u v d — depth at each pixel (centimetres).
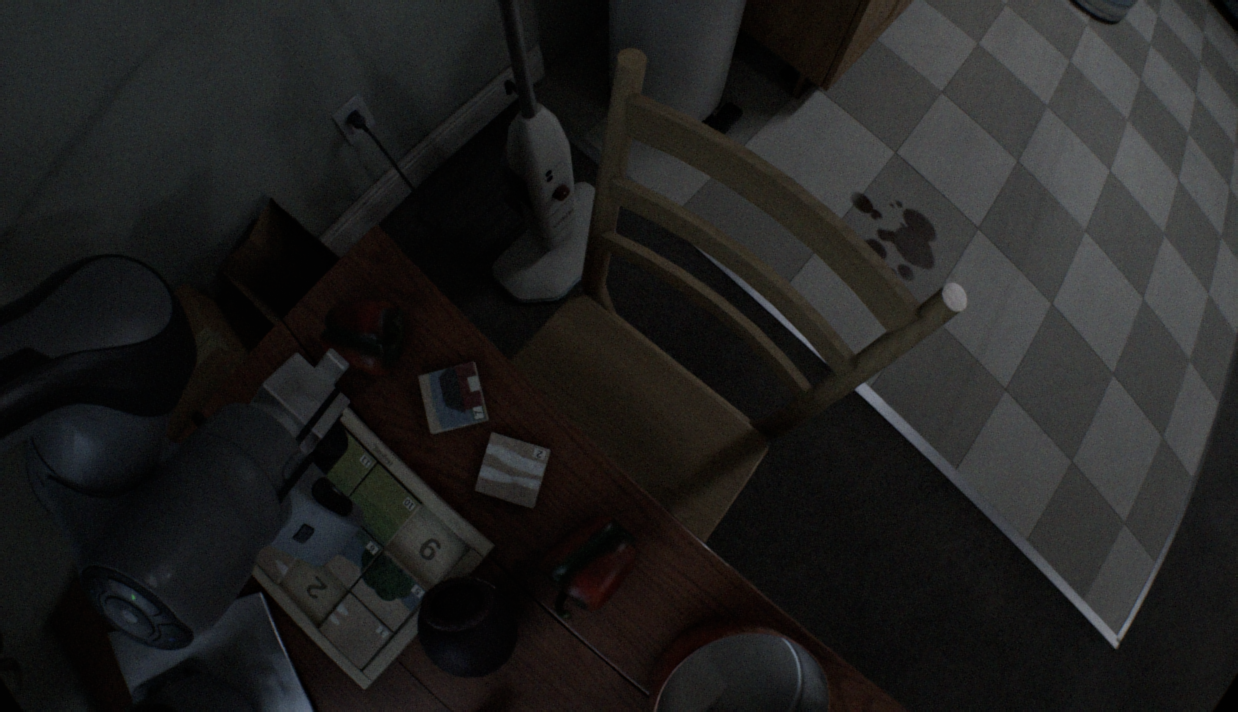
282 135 105.8
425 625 49.5
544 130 99.4
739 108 157.1
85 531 23.1
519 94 90.7
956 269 149.9
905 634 123.2
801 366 142.4
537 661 57.4
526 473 62.3
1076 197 157.6
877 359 63.0
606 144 68.4
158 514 25.9
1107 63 175.6
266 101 96.6
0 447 16.8
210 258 109.7
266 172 108.6
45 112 58.0
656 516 62.2
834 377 72.4
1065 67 173.0
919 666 120.5
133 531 24.2
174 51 72.9
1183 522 127.0
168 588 23.5
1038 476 133.7
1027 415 138.5
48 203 67.0
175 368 26.6
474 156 157.2
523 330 144.2
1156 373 141.3
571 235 146.5
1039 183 158.4
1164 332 145.2
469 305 145.8
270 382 41.2
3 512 65.4
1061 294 148.3
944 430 137.8
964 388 140.8
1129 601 121.3
